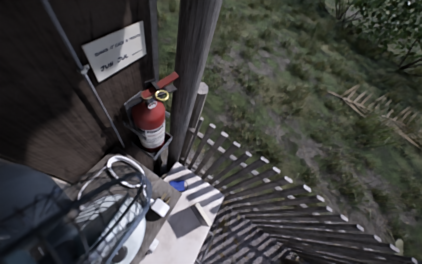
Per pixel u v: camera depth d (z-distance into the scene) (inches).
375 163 96.20
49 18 7.67
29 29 7.28
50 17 7.28
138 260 14.43
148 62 16.24
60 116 11.07
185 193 39.10
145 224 15.70
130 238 14.20
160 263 31.35
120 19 10.91
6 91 7.80
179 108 25.31
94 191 5.37
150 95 14.59
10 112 8.42
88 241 6.84
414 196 93.41
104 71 11.83
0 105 7.90
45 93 9.40
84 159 16.03
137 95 17.17
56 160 12.96
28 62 7.91
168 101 82.30
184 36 15.48
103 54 10.97
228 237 60.82
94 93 11.76
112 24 10.61
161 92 15.60
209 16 13.91
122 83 14.64
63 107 10.89
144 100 14.63
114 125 17.24
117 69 12.82
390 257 30.27
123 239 7.46
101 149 17.64
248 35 138.82
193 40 15.56
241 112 93.04
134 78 15.73
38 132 10.35
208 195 40.14
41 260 6.18
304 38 173.65
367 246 31.69
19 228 6.18
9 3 6.36
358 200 79.30
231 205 62.35
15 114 8.67
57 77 9.48
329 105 118.29
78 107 11.94
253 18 173.70
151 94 14.58
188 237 34.62
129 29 11.68
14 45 7.15
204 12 13.52
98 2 9.14
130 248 13.92
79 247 6.98
